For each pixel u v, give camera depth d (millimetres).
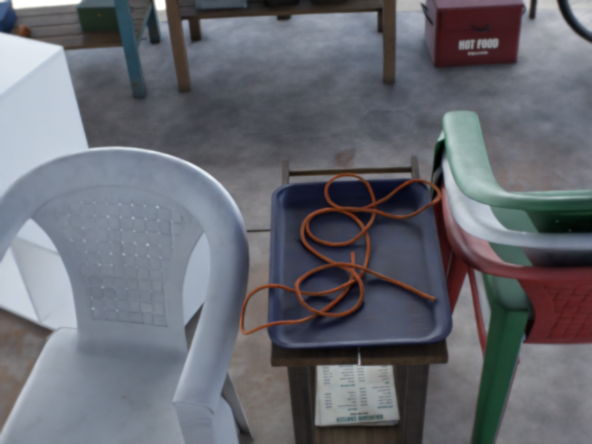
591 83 3177
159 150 2994
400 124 3031
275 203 1570
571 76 3218
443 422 2091
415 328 1356
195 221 1627
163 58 3467
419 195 1586
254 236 2635
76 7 3160
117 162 1639
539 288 1479
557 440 2028
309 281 1447
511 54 3268
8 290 2486
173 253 1675
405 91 3187
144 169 1631
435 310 1379
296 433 1568
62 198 1671
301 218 1566
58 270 2385
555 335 1660
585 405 2098
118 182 1647
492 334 1666
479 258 1474
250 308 2414
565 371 2182
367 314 1384
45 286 2351
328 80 3270
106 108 3215
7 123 2032
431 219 1514
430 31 3303
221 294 1512
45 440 1605
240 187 2816
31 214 1666
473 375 2194
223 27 3632
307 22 3623
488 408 1756
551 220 1367
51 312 2408
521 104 3091
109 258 1713
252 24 3636
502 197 1337
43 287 2344
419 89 3193
